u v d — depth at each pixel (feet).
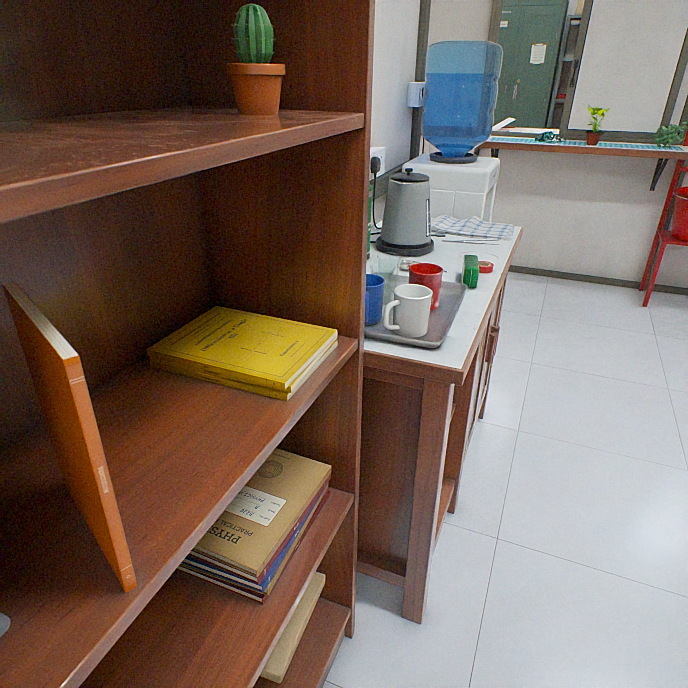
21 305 1.509
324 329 2.997
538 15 19.598
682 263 11.133
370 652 4.378
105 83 2.359
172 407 2.493
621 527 5.596
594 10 9.872
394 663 4.301
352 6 2.382
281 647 3.585
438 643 4.452
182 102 2.831
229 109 2.646
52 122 1.980
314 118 2.276
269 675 3.456
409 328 3.594
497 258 5.187
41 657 1.450
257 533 3.041
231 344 2.825
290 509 3.207
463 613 4.697
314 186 2.826
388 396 3.833
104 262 2.540
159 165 1.348
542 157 11.270
